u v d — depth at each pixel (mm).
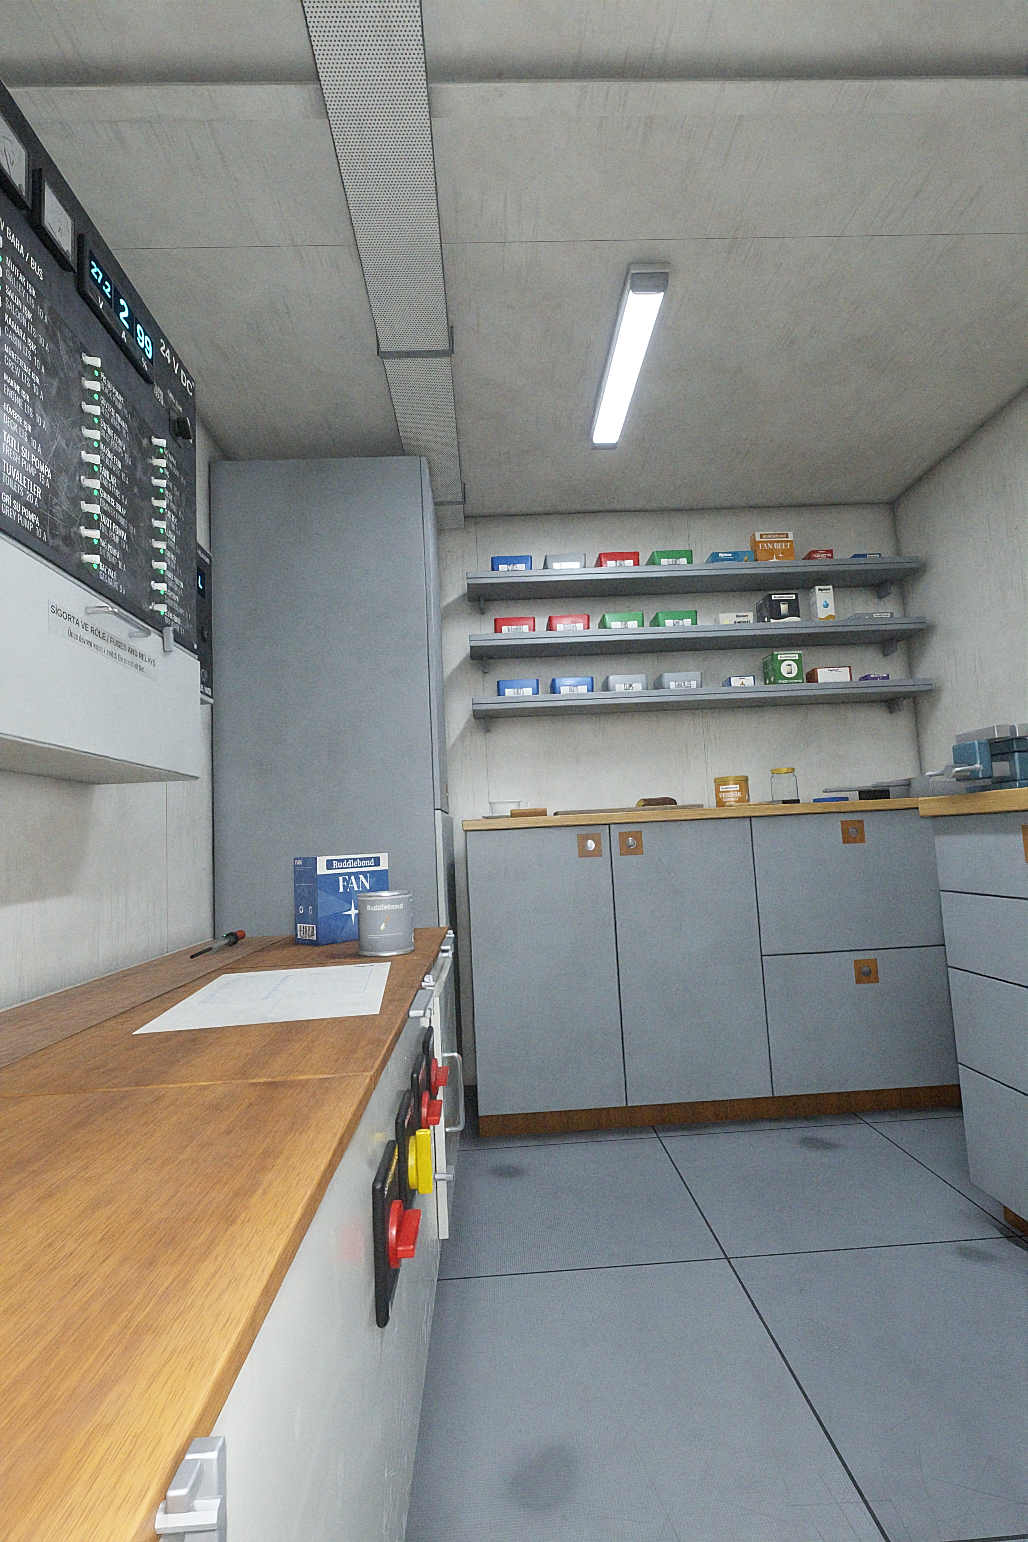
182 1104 620
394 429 2114
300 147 1255
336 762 1981
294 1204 433
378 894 1499
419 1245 1059
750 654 2688
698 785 2633
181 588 1342
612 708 2548
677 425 2168
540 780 2614
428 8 1057
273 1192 450
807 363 1910
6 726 833
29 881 1174
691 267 1566
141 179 1299
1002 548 2199
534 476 2428
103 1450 259
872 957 2077
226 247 1453
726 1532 859
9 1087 693
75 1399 284
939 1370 1095
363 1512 605
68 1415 276
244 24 1065
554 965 2043
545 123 1235
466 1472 959
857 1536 846
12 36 1065
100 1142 545
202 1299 345
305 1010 964
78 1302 347
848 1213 1551
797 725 2668
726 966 2059
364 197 1284
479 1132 2088
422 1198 1123
